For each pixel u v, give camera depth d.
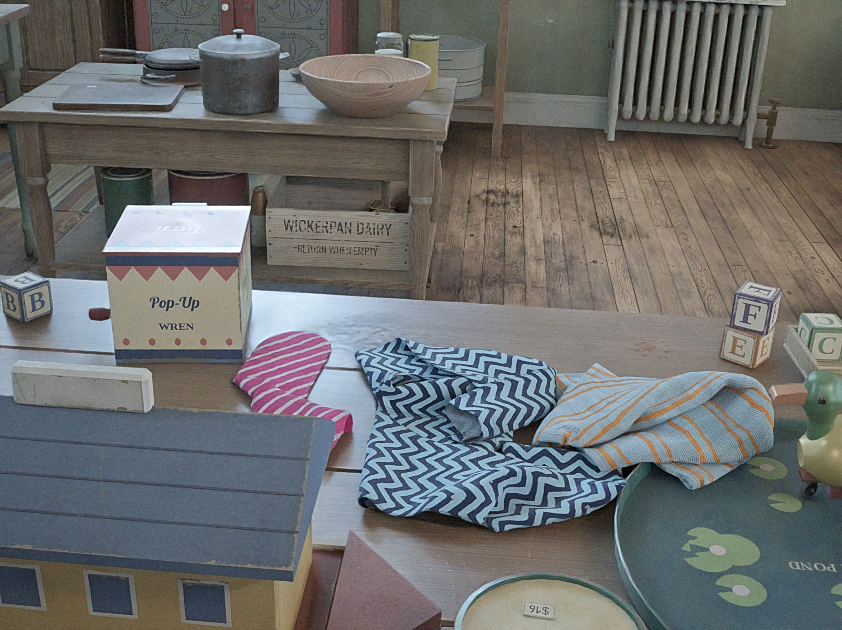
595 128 5.028
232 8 4.493
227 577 0.650
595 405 1.039
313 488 0.681
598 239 3.690
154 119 2.613
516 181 4.251
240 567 0.621
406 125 2.600
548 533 0.897
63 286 1.326
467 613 0.675
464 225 3.774
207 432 0.668
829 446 0.903
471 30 4.895
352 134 2.592
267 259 2.865
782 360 1.202
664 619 0.796
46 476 0.652
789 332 1.214
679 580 0.838
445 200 4.013
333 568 0.791
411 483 0.948
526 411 1.039
